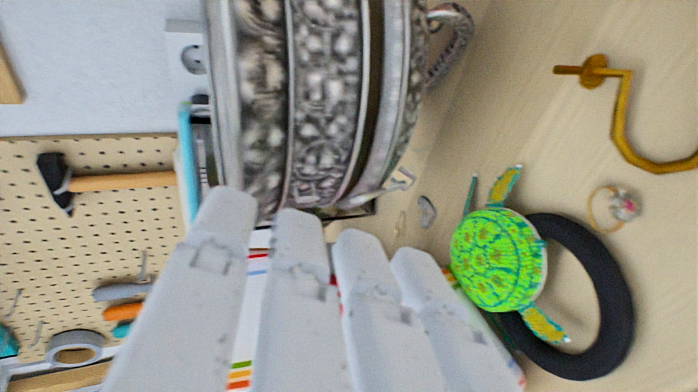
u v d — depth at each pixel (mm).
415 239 310
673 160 132
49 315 758
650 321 144
